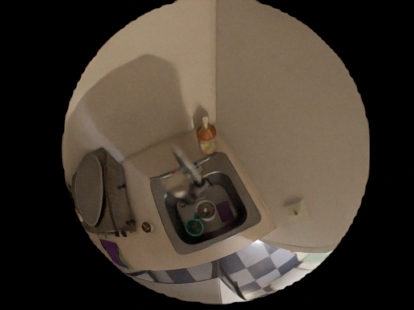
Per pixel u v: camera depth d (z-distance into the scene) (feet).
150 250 1.245
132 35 0.577
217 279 1.294
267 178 1.398
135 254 1.134
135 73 1.042
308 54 0.376
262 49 0.673
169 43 0.943
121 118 1.399
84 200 0.911
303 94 0.586
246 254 3.395
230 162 2.009
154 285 0.839
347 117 0.332
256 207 1.652
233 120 1.691
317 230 0.681
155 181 1.831
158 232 1.432
